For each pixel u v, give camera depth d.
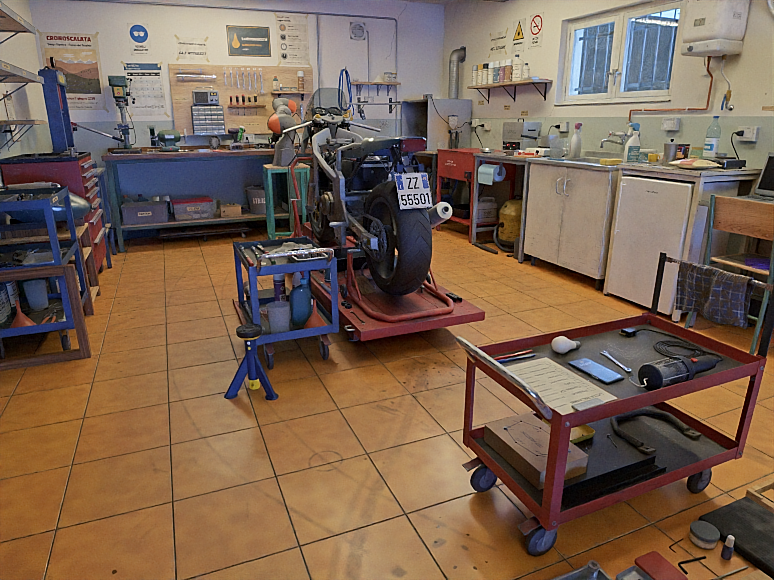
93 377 2.465
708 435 1.684
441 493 1.682
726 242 3.120
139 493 1.682
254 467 1.814
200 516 1.584
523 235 4.330
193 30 5.155
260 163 5.780
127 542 1.480
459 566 1.400
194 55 5.220
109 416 2.130
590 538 1.489
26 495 1.666
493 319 3.165
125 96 4.760
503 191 5.456
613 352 1.627
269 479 1.752
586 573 1.345
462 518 1.573
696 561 1.399
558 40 4.435
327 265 2.463
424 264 2.611
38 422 2.083
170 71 5.157
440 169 5.506
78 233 3.167
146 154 4.696
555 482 1.268
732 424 2.041
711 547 1.433
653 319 1.837
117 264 4.456
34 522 1.551
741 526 1.479
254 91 5.515
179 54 5.167
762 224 2.461
